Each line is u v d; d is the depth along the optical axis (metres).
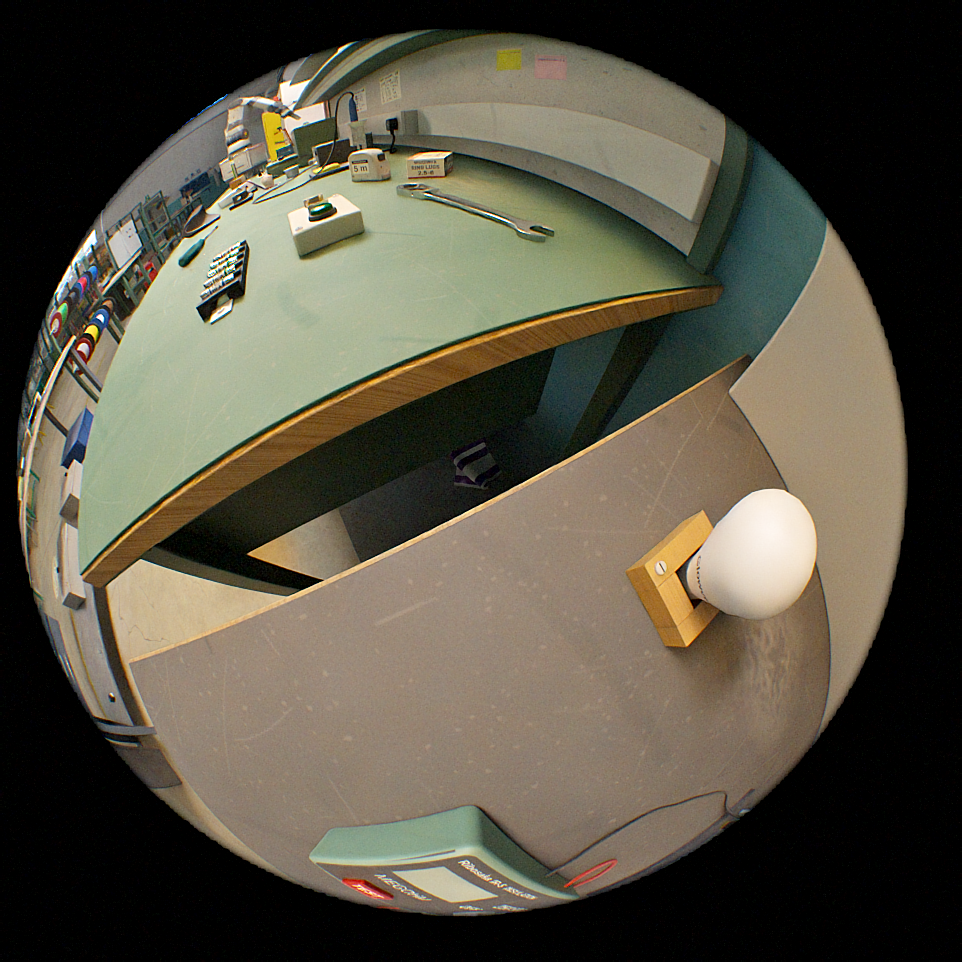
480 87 0.244
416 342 0.174
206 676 0.134
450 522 0.188
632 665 0.146
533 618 0.161
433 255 0.219
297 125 0.987
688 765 0.103
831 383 0.104
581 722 0.133
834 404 0.107
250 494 0.300
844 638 0.082
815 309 0.091
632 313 0.221
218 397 0.164
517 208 0.275
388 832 0.085
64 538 0.540
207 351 0.185
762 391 0.185
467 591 0.168
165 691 0.119
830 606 0.123
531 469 0.858
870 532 0.072
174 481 0.140
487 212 0.250
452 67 0.207
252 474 0.170
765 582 0.074
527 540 0.179
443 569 0.173
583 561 0.174
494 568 0.173
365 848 0.065
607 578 0.169
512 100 0.241
